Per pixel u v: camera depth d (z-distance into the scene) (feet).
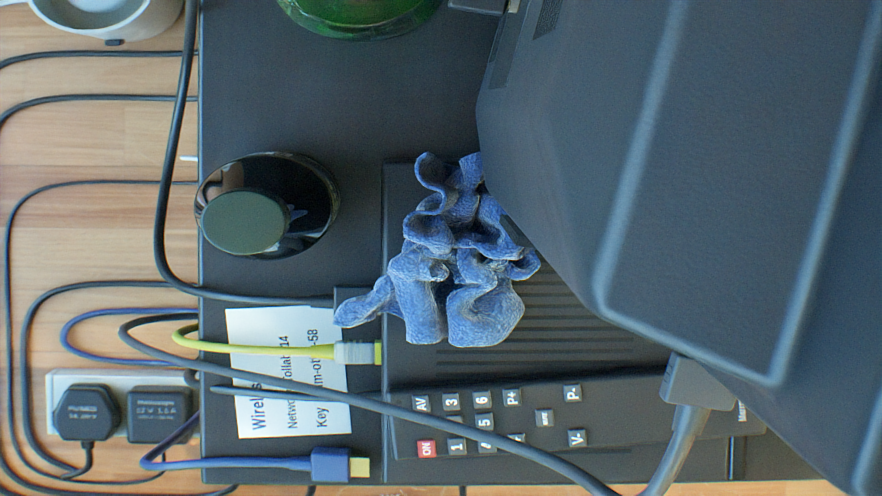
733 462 2.369
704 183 0.946
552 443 2.304
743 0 0.952
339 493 3.966
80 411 3.780
